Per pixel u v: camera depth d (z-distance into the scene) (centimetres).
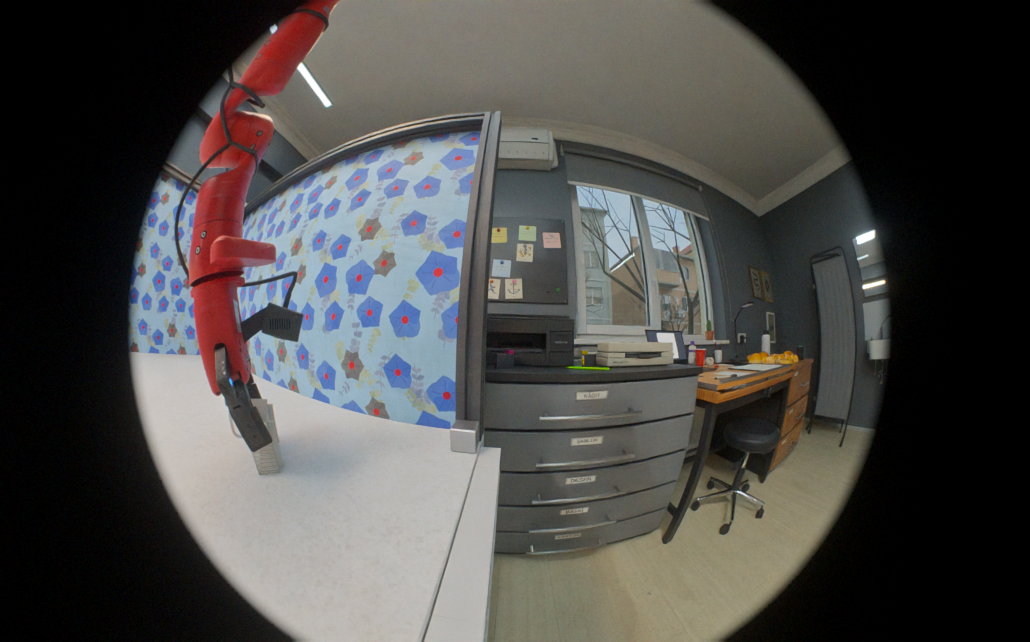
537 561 50.3
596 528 50.3
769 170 65.7
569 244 124.9
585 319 132.1
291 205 38.6
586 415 50.9
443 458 23.6
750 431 45.9
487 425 54.9
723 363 95.8
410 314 35.4
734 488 44.8
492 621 21.0
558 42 49.4
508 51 60.2
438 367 34.6
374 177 38.3
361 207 37.5
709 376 64.0
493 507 15.4
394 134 36.0
